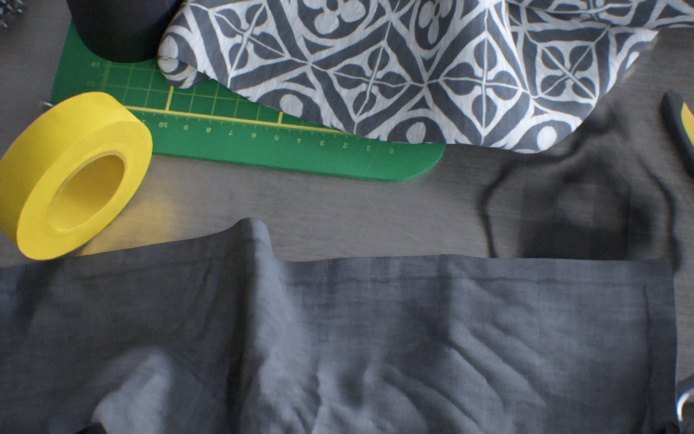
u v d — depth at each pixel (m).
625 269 0.610
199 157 0.641
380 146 0.639
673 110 0.631
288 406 0.560
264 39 0.651
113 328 0.609
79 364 0.598
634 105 0.645
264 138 0.643
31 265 0.622
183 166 0.642
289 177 0.637
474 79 0.608
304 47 0.653
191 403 0.581
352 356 0.593
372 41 0.651
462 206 0.628
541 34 0.655
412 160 0.635
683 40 0.659
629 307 0.601
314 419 0.564
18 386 0.590
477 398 0.578
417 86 0.628
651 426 0.569
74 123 0.573
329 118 0.636
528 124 0.615
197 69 0.637
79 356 0.602
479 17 0.611
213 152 0.641
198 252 0.621
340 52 0.652
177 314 0.610
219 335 0.603
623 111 0.644
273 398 0.559
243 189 0.636
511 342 0.591
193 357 0.594
